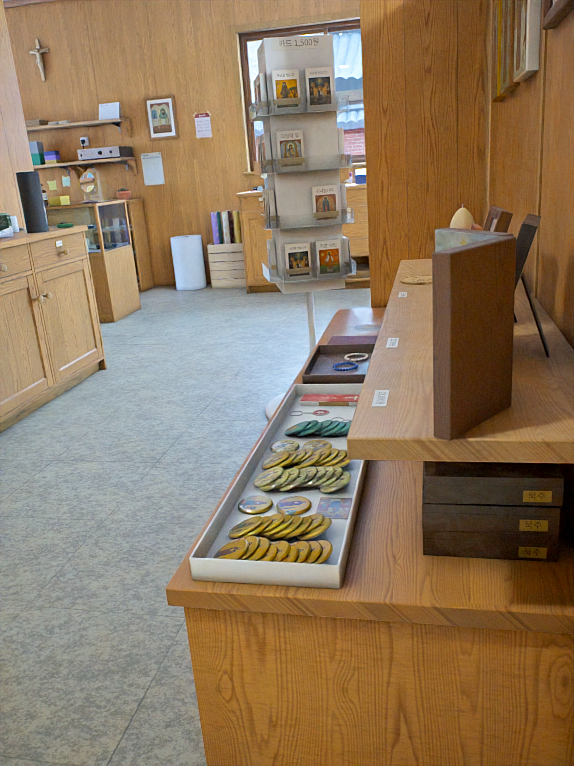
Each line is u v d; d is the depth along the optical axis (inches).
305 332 176.15
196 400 129.82
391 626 32.82
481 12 82.22
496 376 26.49
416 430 26.20
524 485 32.90
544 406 27.59
